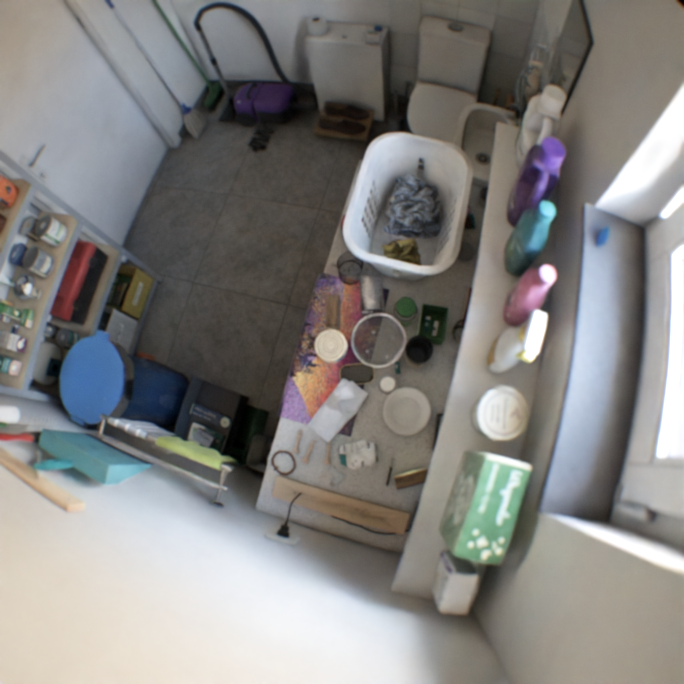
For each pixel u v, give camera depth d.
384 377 1.312
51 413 1.520
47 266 1.550
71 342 1.850
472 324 0.958
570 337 0.767
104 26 1.532
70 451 0.855
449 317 1.340
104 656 0.334
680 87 0.358
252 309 2.378
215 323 2.387
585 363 0.669
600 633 0.336
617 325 0.673
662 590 0.269
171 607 0.521
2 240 1.237
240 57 2.440
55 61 1.417
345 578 0.889
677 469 0.435
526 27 1.598
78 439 0.949
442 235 1.339
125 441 1.628
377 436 1.293
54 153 1.709
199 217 2.543
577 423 0.651
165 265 2.503
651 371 0.580
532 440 0.844
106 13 1.501
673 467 0.447
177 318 2.421
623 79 0.563
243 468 2.017
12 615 0.308
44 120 1.543
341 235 1.435
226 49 2.369
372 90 2.273
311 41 1.953
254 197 2.525
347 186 2.470
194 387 1.995
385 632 0.637
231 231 2.494
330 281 1.402
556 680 0.365
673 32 0.340
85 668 0.295
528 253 0.831
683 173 0.506
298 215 2.465
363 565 1.020
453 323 1.335
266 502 1.287
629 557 0.353
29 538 0.511
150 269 2.317
